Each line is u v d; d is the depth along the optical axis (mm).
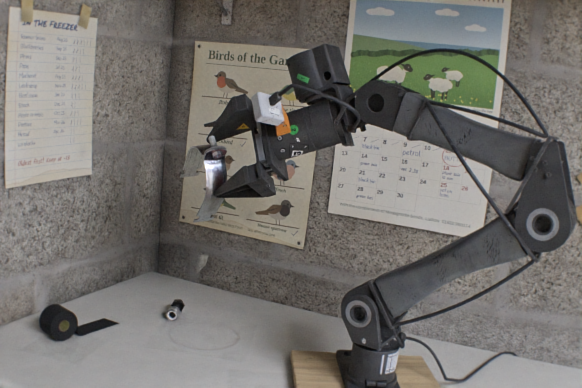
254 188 807
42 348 854
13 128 929
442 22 1040
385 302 761
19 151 948
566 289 1005
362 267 1168
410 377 844
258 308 1125
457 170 1064
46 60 969
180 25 1277
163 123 1312
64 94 1021
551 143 622
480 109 1033
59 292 1091
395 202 1120
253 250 1267
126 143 1208
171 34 1283
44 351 846
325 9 1135
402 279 746
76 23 1016
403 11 1068
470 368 922
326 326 1063
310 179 1189
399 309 752
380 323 771
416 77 1074
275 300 1261
